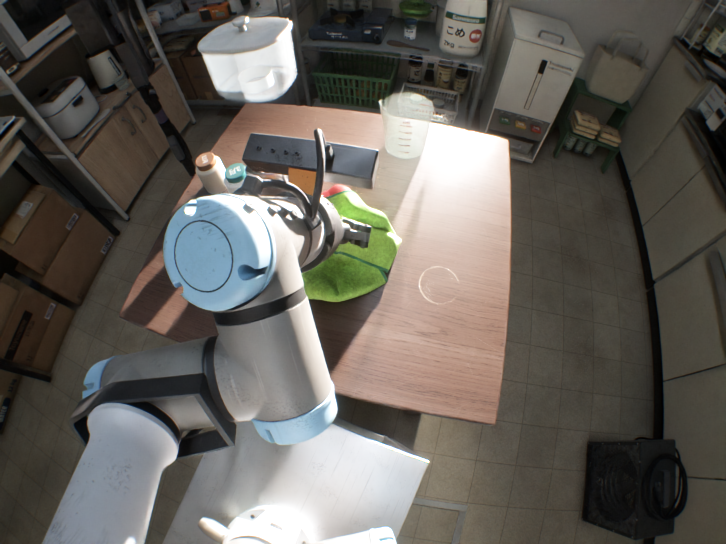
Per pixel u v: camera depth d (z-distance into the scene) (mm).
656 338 1087
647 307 1189
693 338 850
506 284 512
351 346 474
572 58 997
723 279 743
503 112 1353
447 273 524
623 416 989
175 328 489
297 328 190
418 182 612
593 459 902
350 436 423
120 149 1297
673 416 844
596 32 1142
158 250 559
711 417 674
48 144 1103
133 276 1323
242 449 413
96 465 120
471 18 1019
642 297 1213
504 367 1117
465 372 451
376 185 610
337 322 491
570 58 1001
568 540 803
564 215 1422
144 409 161
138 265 1349
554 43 980
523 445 983
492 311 492
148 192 1556
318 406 197
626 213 1431
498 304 497
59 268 1104
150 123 1440
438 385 444
